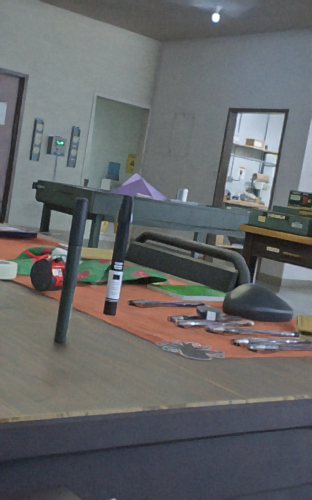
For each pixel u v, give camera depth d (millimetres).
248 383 690
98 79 10338
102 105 15356
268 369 762
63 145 10030
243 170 12321
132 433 558
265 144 12528
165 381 648
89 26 10114
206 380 675
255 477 689
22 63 9616
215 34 9797
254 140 11970
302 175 8607
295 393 683
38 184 4723
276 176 8880
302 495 750
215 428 612
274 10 8133
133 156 16047
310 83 8588
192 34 10030
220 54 9848
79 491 567
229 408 619
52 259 1008
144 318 925
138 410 562
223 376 701
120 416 550
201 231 4782
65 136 10175
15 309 857
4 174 9837
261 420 646
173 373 681
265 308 1046
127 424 554
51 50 9832
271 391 675
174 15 9115
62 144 10017
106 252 1430
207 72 10028
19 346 688
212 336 881
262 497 712
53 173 10161
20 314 833
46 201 4657
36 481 541
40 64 9770
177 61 10558
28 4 9533
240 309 1042
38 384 579
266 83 9141
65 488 494
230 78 9660
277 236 3902
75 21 9974
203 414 601
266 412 648
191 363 731
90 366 657
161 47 10878
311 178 8710
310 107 8559
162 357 737
